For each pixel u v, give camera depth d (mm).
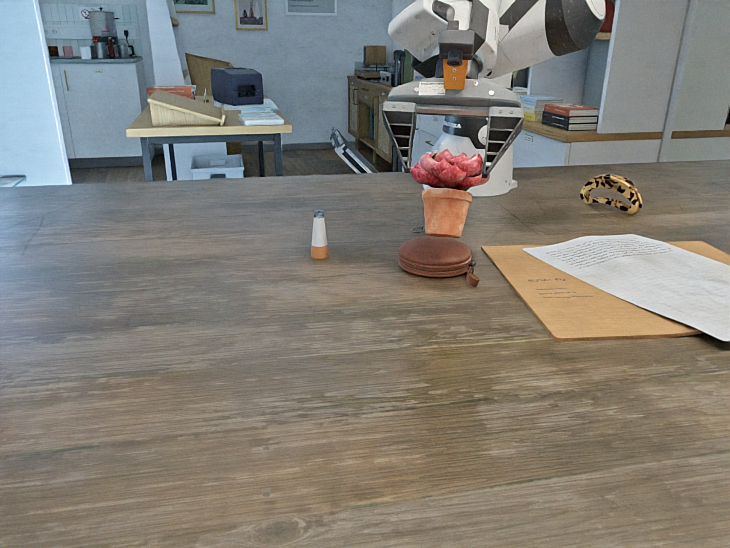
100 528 352
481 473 399
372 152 6121
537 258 775
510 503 374
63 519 358
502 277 724
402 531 352
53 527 352
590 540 347
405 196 1085
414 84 674
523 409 468
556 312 624
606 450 422
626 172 1295
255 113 2794
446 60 646
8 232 870
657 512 368
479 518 362
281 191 1112
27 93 2137
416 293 677
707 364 535
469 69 669
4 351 546
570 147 2337
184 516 361
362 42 5974
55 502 371
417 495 379
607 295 666
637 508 371
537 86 2844
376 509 368
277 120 2571
